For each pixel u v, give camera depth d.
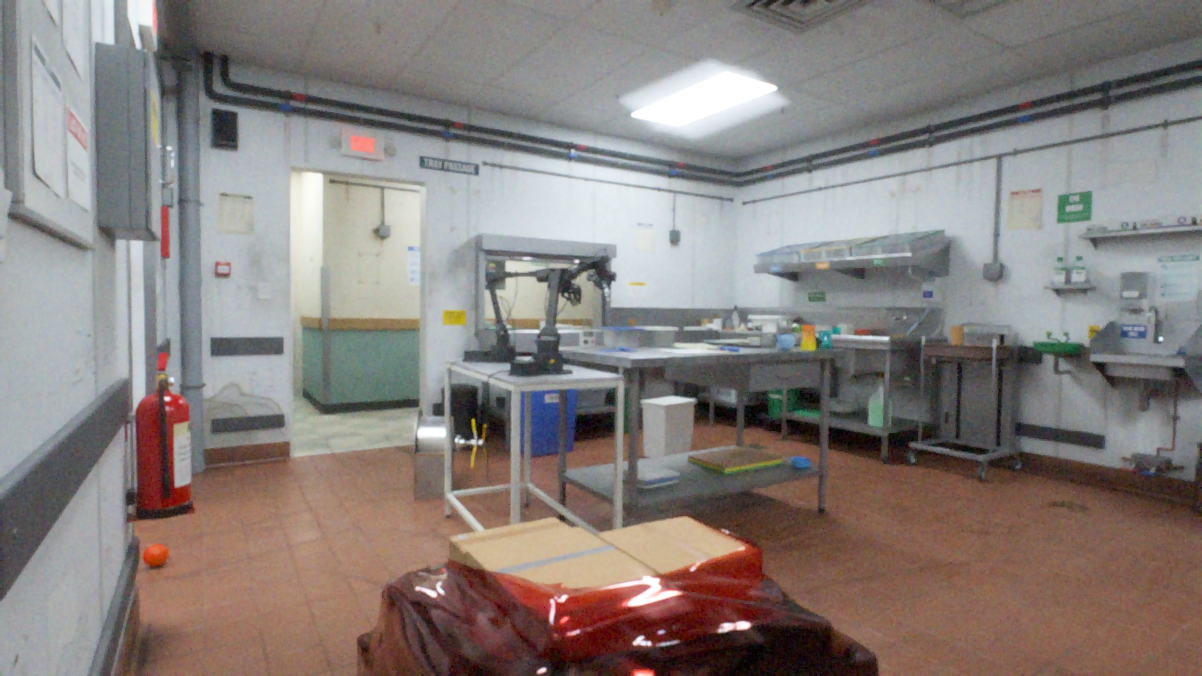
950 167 4.775
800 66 4.113
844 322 5.561
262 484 3.769
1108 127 3.932
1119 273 3.894
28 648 0.855
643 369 6.045
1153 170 3.746
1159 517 3.349
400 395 6.650
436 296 4.946
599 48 3.871
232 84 4.061
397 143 4.731
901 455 4.762
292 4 3.350
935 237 4.676
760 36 3.675
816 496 3.672
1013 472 4.281
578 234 5.629
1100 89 3.902
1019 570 2.634
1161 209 3.717
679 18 3.459
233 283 4.186
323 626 2.103
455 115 4.966
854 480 4.035
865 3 3.252
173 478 1.932
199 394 4.012
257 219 4.247
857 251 4.954
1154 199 3.744
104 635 1.411
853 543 2.928
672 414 4.498
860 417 5.086
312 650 1.954
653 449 4.530
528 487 3.364
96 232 1.450
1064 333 3.956
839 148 5.516
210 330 4.126
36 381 0.920
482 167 5.107
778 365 3.089
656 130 5.622
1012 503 3.577
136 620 1.997
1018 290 4.385
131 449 2.044
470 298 5.100
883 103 4.811
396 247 6.568
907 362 4.650
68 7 1.097
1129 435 3.861
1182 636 2.097
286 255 4.353
